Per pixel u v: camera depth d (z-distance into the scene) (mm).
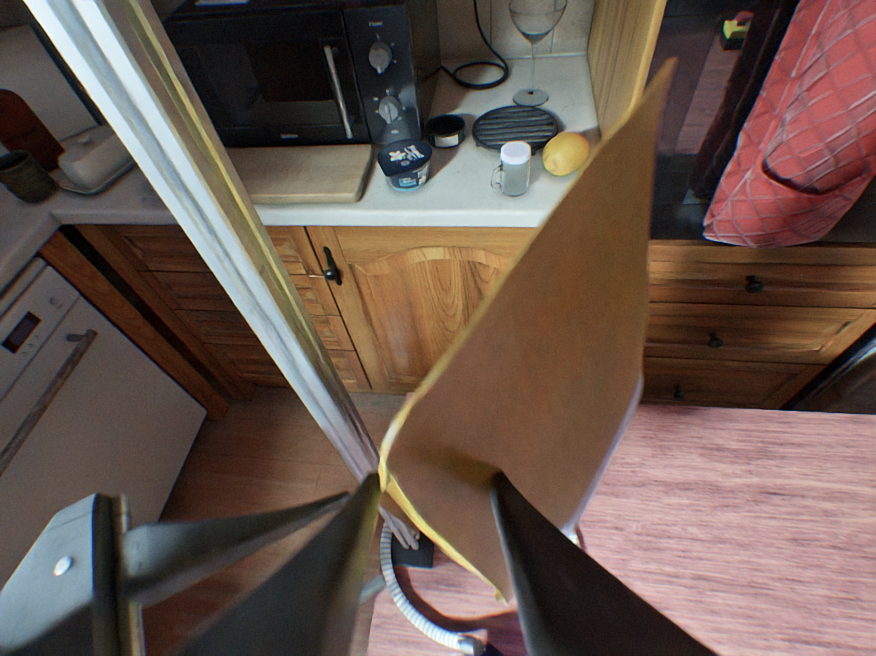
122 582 199
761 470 632
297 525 228
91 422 1133
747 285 890
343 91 898
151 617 1315
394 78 865
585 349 162
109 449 1189
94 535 208
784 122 585
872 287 901
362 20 792
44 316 1001
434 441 100
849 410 1113
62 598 190
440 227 908
